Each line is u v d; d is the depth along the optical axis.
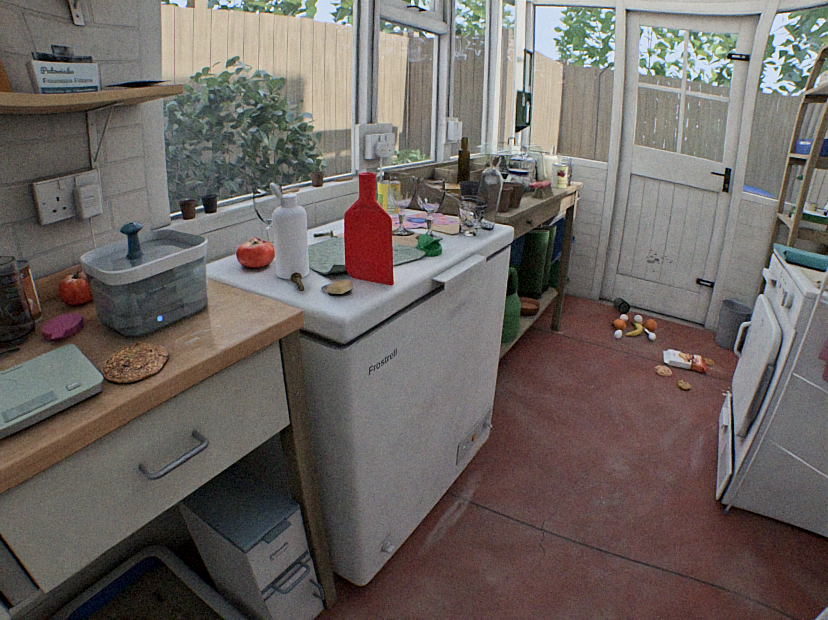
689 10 2.099
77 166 0.775
